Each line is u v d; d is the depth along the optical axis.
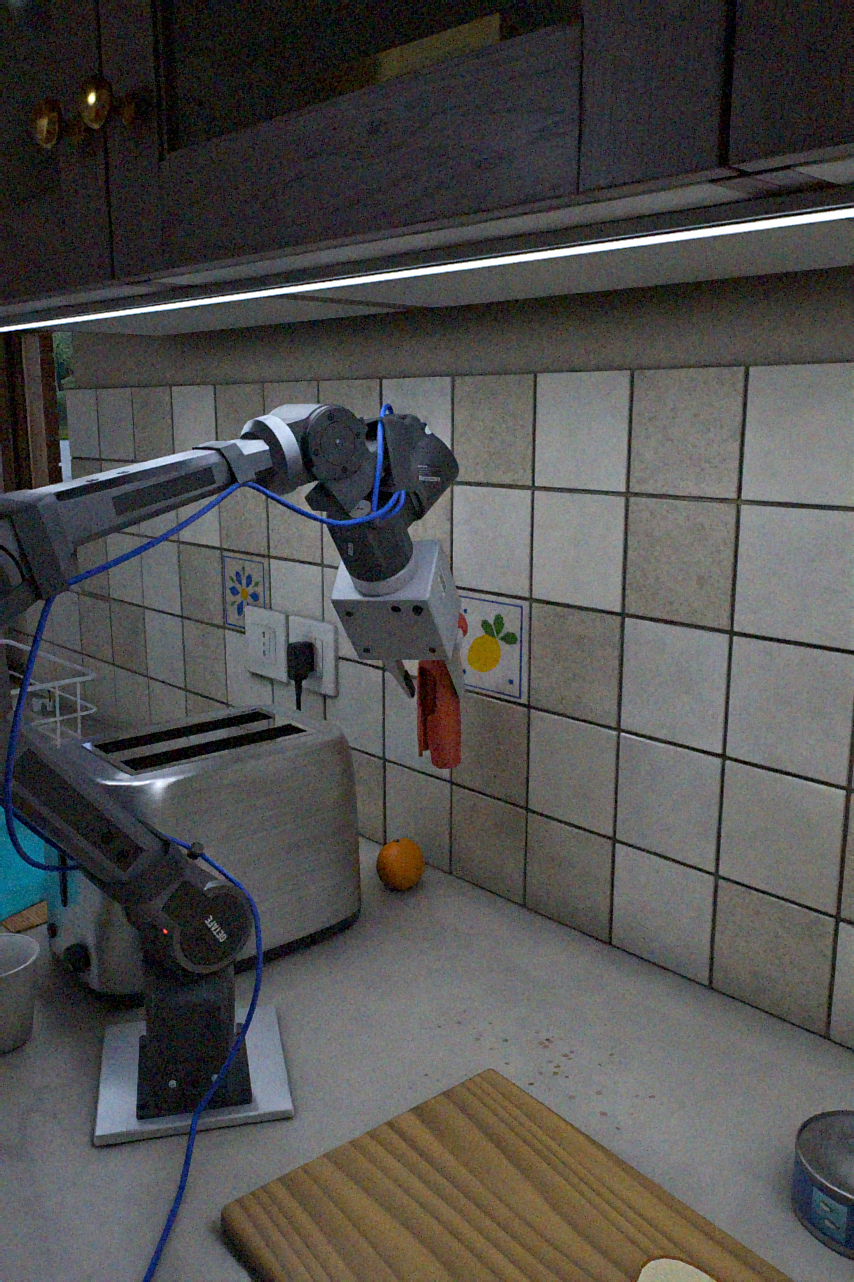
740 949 0.854
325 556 1.173
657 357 0.843
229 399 1.264
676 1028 0.827
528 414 0.934
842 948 0.789
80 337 1.532
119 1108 0.720
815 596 0.764
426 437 0.798
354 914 0.984
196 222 0.684
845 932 0.785
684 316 0.820
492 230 0.557
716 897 0.868
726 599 0.817
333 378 1.135
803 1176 0.624
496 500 0.975
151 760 0.895
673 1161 0.680
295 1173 0.648
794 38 0.390
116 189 0.750
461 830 1.076
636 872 0.919
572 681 0.940
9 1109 0.732
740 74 0.406
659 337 0.839
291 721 0.985
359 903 0.996
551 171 0.477
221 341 1.277
